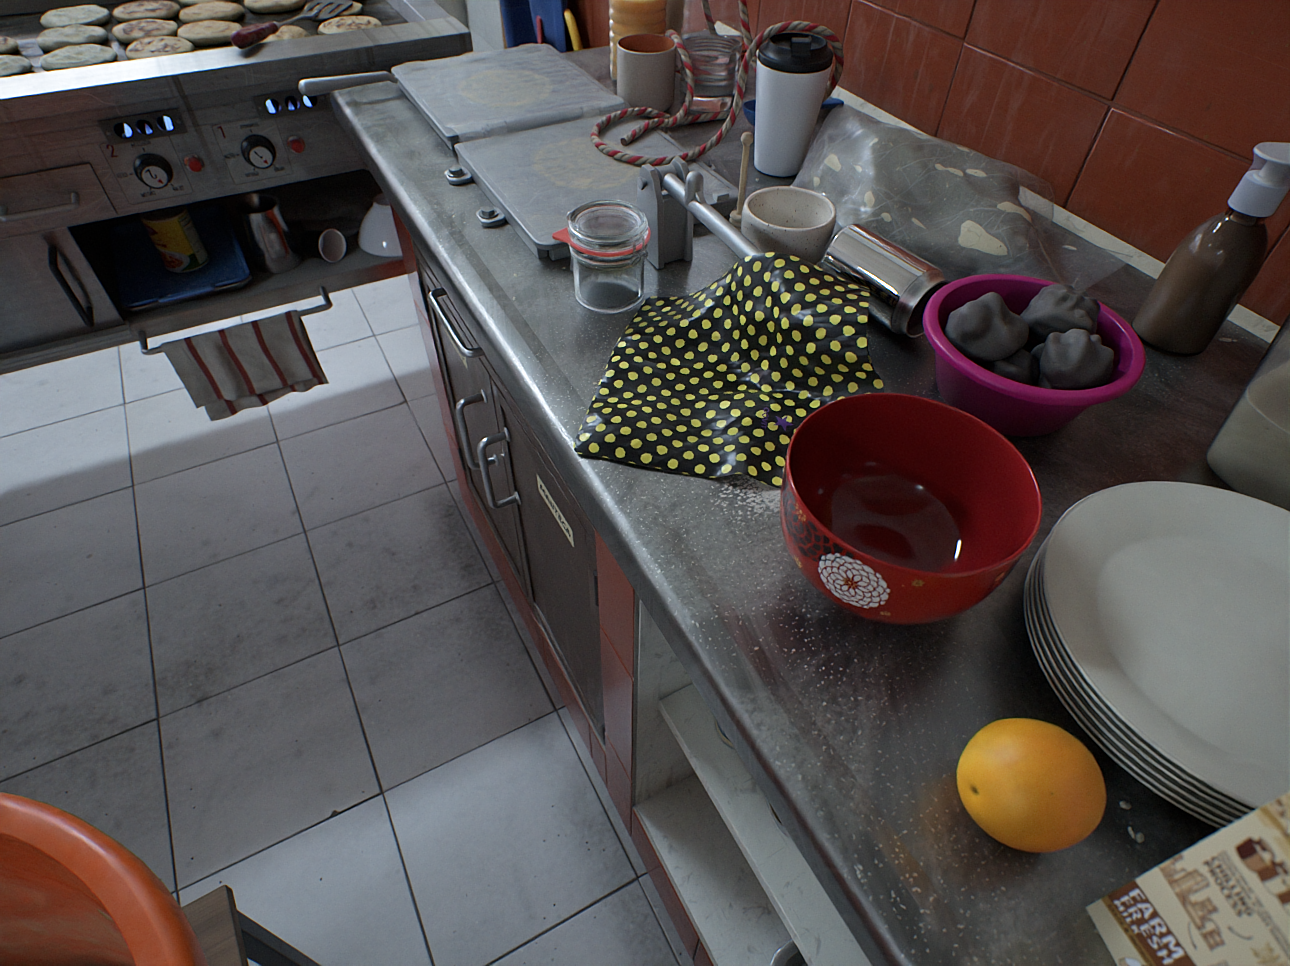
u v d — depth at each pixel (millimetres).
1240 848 282
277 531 1673
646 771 1062
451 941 1141
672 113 1039
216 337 1309
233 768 1313
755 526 539
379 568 1609
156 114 1077
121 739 1345
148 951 484
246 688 1416
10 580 1571
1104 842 397
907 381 653
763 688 451
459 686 1426
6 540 1642
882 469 534
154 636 1487
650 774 1079
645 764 1041
